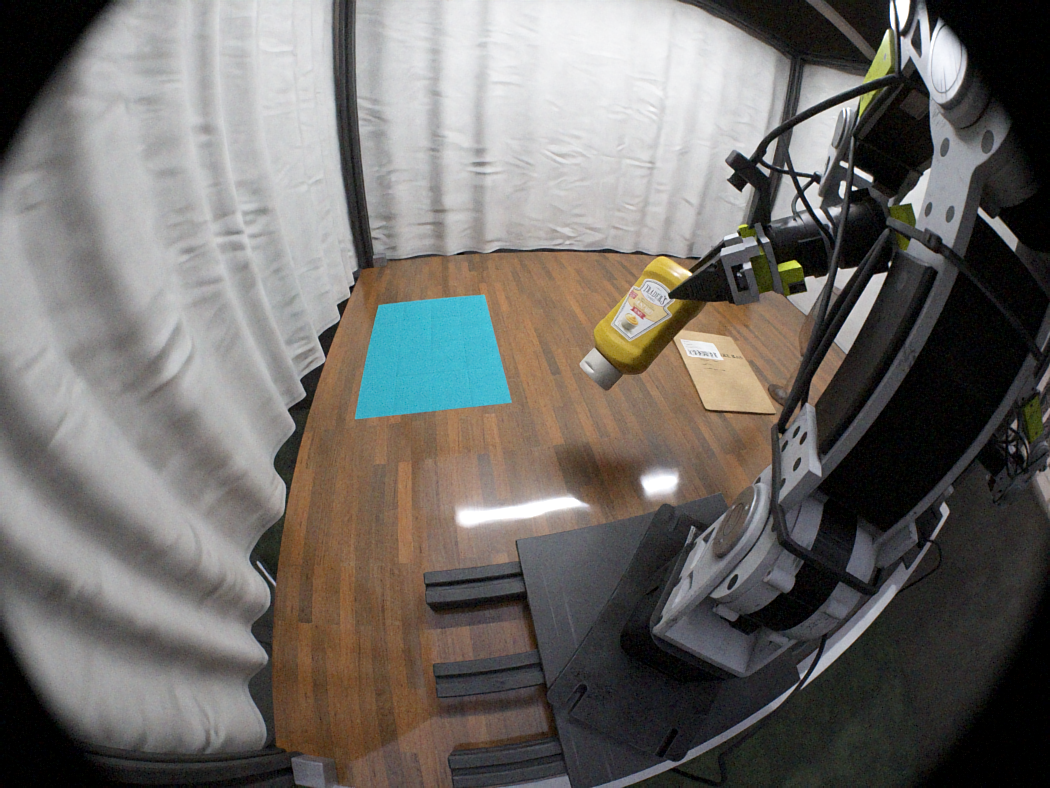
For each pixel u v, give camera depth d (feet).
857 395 0.275
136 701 0.175
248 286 1.006
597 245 2.883
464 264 2.527
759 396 1.601
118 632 0.234
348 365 1.641
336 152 1.790
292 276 1.288
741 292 0.706
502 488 1.206
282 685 0.625
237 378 0.966
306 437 1.304
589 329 1.949
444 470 1.246
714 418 1.490
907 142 0.260
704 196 2.602
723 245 0.956
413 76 1.635
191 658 0.409
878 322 0.258
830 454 0.317
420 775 0.511
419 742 0.588
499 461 1.288
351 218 2.215
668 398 1.573
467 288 2.240
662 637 0.539
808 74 1.431
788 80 1.600
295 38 0.838
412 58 1.531
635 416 1.481
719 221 2.831
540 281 2.358
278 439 1.235
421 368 1.642
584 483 1.233
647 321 1.020
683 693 0.591
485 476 1.238
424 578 0.868
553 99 1.932
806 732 1.489
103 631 0.199
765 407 1.541
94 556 0.256
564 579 0.868
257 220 1.016
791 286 0.642
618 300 2.231
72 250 0.222
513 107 1.953
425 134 1.984
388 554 0.998
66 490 0.218
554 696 0.613
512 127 2.068
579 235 2.782
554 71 1.764
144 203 0.418
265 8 0.515
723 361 1.799
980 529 1.042
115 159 0.242
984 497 1.078
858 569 0.292
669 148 2.263
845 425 0.296
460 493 1.182
